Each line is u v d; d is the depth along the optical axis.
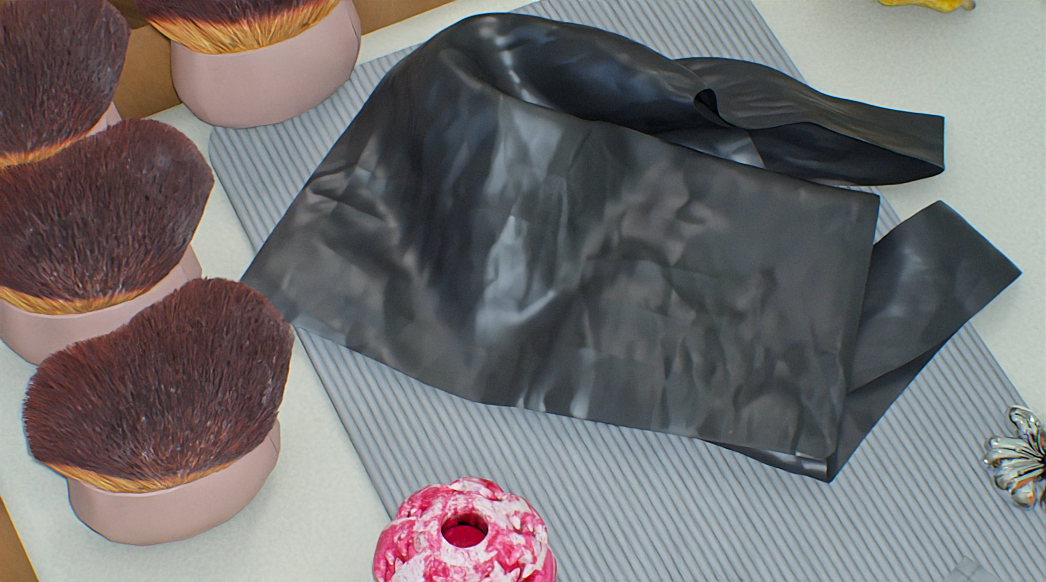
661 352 1.031
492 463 1.020
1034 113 1.128
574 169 1.060
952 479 1.018
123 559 1.000
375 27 1.153
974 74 1.140
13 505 1.013
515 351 1.042
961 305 1.054
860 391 1.040
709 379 1.025
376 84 1.128
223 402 0.955
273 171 1.101
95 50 1.039
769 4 1.162
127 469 0.945
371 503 1.015
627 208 1.071
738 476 1.018
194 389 0.948
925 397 1.040
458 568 0.921
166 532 0.984
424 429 1.029
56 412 0.953
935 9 1.144
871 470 1.020
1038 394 1.047
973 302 1.055
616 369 1.027
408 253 1.074
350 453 1.028
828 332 1.039
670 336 1.036
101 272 0.983
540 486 1.015
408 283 1.065
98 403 0.947
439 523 0.928
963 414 1.035
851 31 1.154
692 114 1.070
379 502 1.015
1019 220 1.096
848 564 0.996
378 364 1.046
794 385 1.024
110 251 0.987
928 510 1.010
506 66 1.108
